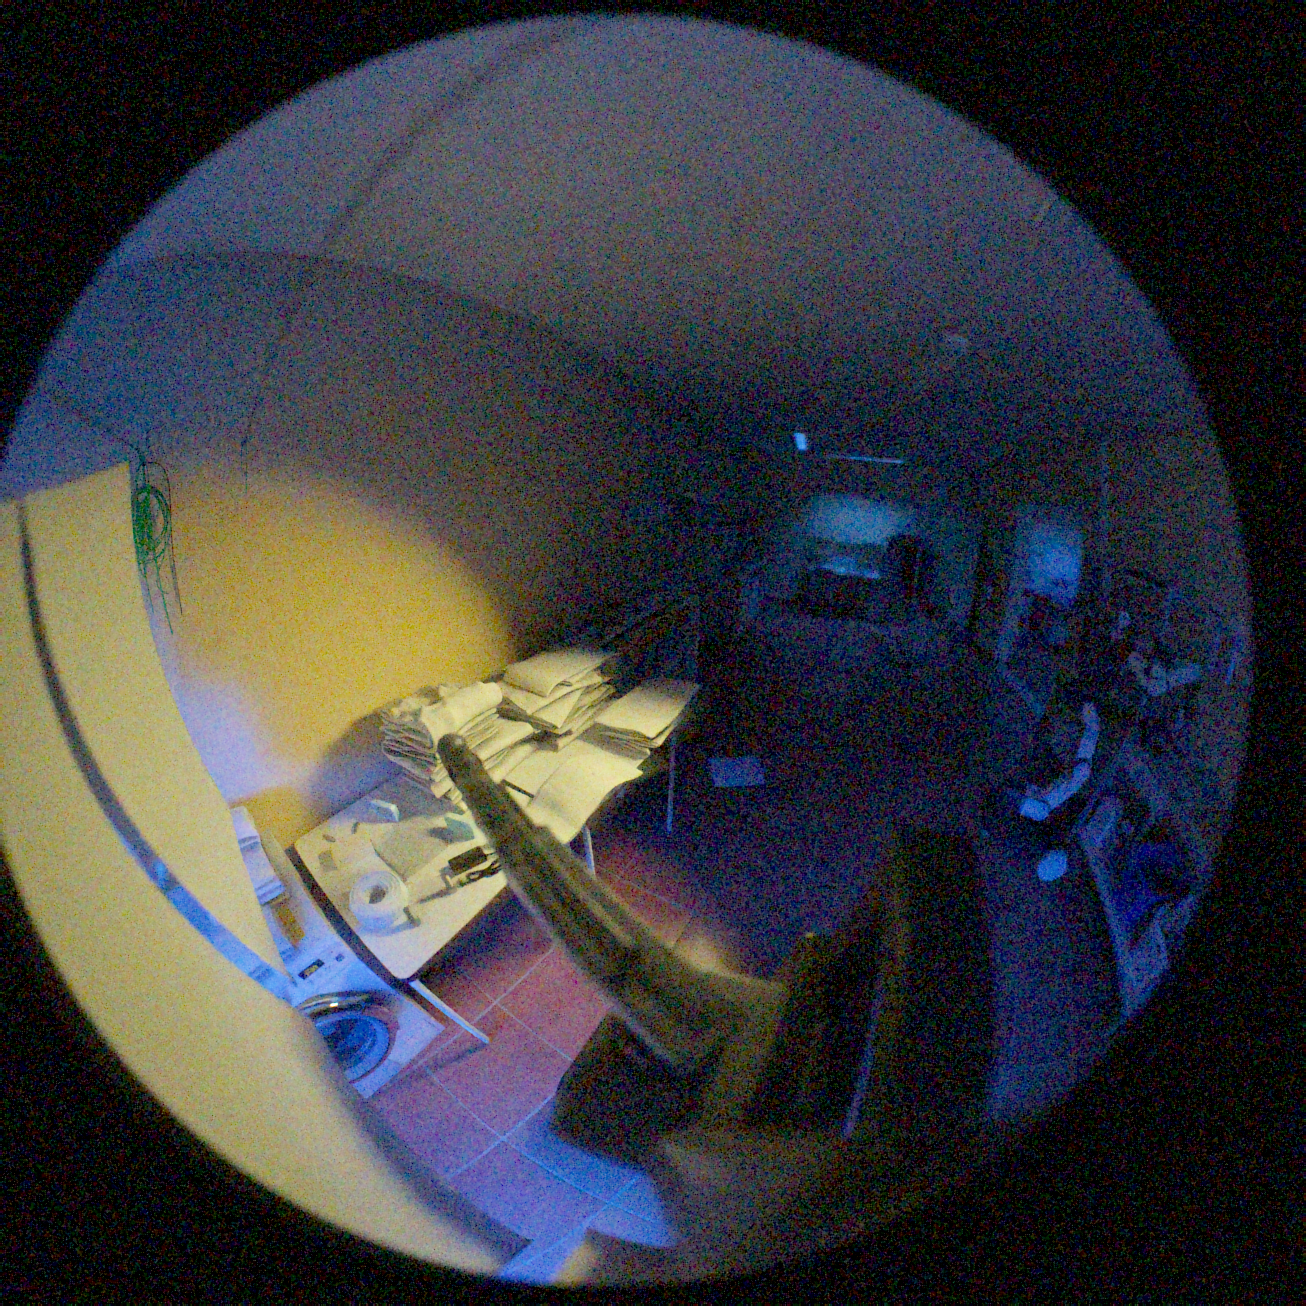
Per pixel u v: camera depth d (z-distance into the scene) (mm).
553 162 425
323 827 985
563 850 503
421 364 1087
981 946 155
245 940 296
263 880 550
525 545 1830
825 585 5559
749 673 3781
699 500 3561
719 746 2643
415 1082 609
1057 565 3431
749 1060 275
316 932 540
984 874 1143
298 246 428
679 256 952
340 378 841
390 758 1171
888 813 1774
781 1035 297
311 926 550
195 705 639
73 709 104
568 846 1166
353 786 1153
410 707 1101
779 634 4887
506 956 1225
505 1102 610
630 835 1911
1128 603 955
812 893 1410
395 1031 612
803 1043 275
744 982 395
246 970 343
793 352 1779
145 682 332
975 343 918
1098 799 883
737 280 1086
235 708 760
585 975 351
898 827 320
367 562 1127
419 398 1134
